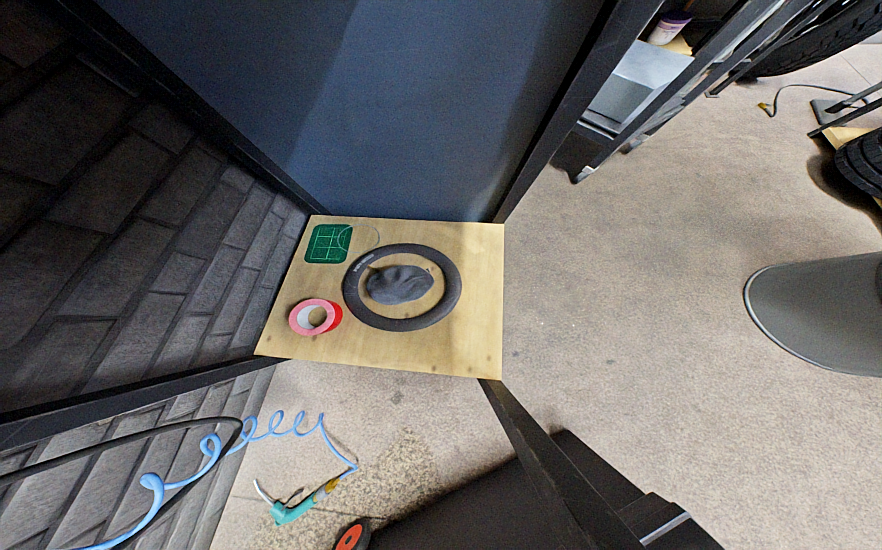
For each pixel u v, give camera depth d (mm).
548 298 651
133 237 302
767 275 614
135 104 292
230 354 466
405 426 545
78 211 255
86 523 291
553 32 206
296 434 492
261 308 530
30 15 214
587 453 429
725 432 512
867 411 514
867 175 660
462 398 562
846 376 543
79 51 245
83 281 266
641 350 586
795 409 522
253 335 517
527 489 411
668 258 681
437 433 536
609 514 149
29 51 216
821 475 476
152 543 368
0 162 208
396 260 552
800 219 711
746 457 493
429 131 331
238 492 511
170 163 335
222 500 489
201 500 442
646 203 762
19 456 237
